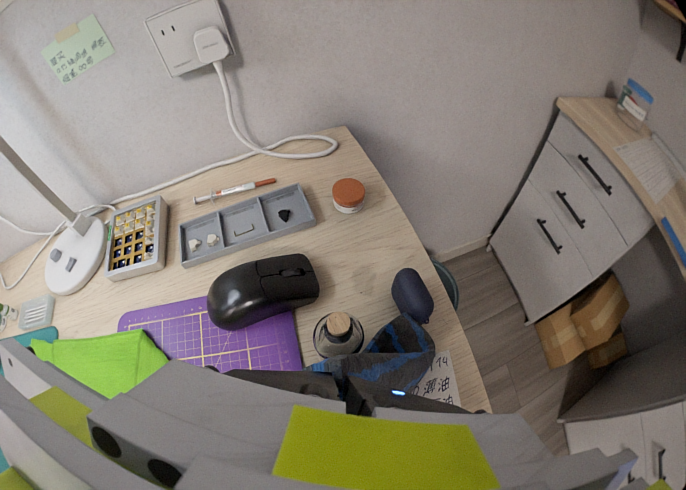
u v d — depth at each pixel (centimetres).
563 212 50.0
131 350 30.3
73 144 36.3
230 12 26.8
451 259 100.5
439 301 25.8
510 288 86.8
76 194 44.2
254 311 26.9
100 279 37.9
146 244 36.7
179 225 37.6
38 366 5.7
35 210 43.9
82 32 23.3
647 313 37.0
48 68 25.3
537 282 66.9
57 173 39.4
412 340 21.3
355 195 32.0
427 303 21.6
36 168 37.0
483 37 30.0
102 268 39.0
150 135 39.4
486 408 18.9
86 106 32.1
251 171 41.7
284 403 5.4
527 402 63.5
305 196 36.8
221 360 27.8
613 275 51.8
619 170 26.5
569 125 38.5
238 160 43.2
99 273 38.6
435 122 46.1
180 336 30.2
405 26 29.9
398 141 49.4
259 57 32.9
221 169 43.6
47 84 27.0
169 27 24.5
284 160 41.3
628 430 19.6
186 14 23.6
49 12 19.2
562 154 44.5
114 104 33.4
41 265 44.0
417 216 72.4
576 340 58.3
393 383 14.3
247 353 27.7
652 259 34.9
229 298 27.2
